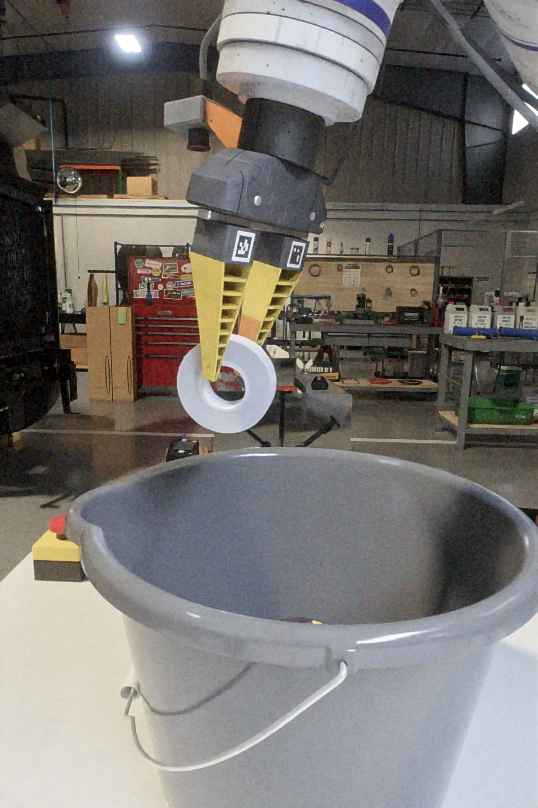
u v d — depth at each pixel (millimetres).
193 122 366
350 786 324
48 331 3646
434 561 515
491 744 506
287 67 296
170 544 521
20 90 14401
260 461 583
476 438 4855
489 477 3791
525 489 3564
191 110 364
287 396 2926
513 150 13636
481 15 11099
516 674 601
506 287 12971
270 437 3052
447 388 7561
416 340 11945
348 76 307
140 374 6328
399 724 313
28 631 660
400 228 12785
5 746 492
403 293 6837
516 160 13444
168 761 377
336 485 583
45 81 14341
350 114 340
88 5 11926
